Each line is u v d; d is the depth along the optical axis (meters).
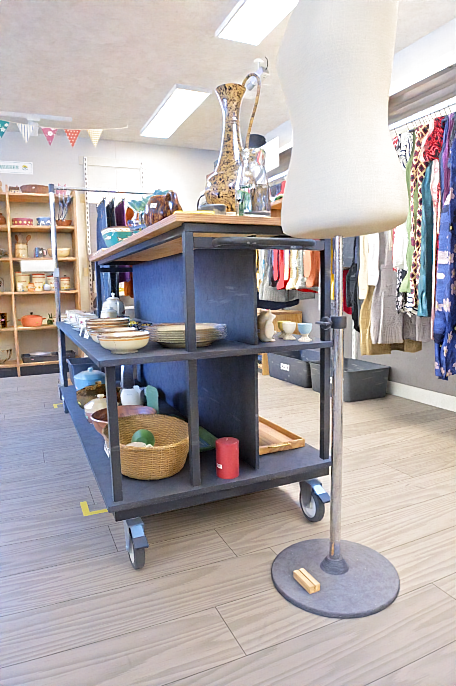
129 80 3.411
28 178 4.518
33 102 3.733
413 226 2.195
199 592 1.193
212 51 3.012
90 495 1.786
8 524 1.557
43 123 4.229
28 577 1.258
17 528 1.530
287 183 1.150
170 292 2.162
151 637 1.031
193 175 5.215
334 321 1.144
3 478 1.953
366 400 3.183
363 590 1.147
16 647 0.994
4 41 2.759
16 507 1.684
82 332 1.948
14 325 4.274
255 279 1.387
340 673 0.914
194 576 1.263
